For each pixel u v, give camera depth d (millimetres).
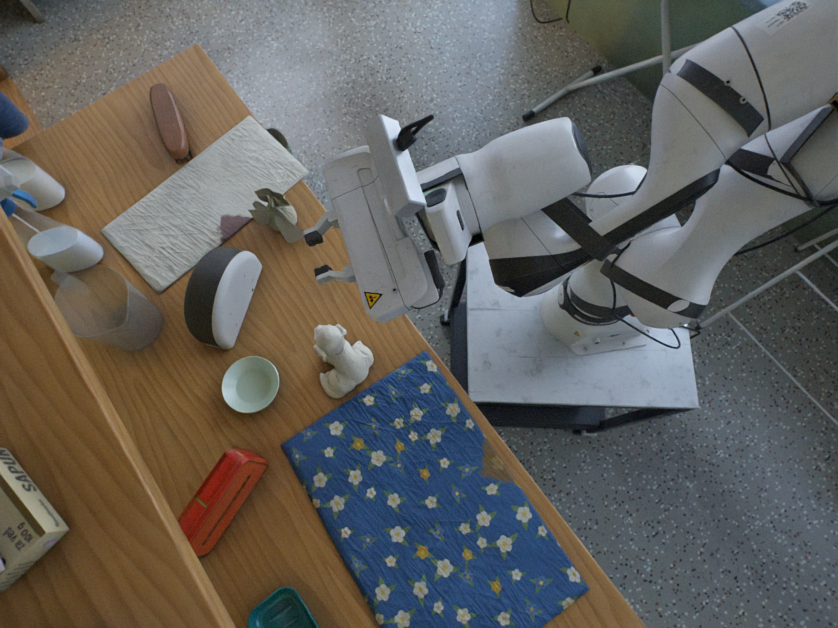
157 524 407
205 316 886
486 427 921
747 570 1617
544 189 546
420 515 878
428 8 2266
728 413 1752
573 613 837
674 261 723
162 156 1094
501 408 1552
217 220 1045
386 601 843
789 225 1909
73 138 1112
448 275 1914
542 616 833
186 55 1167
